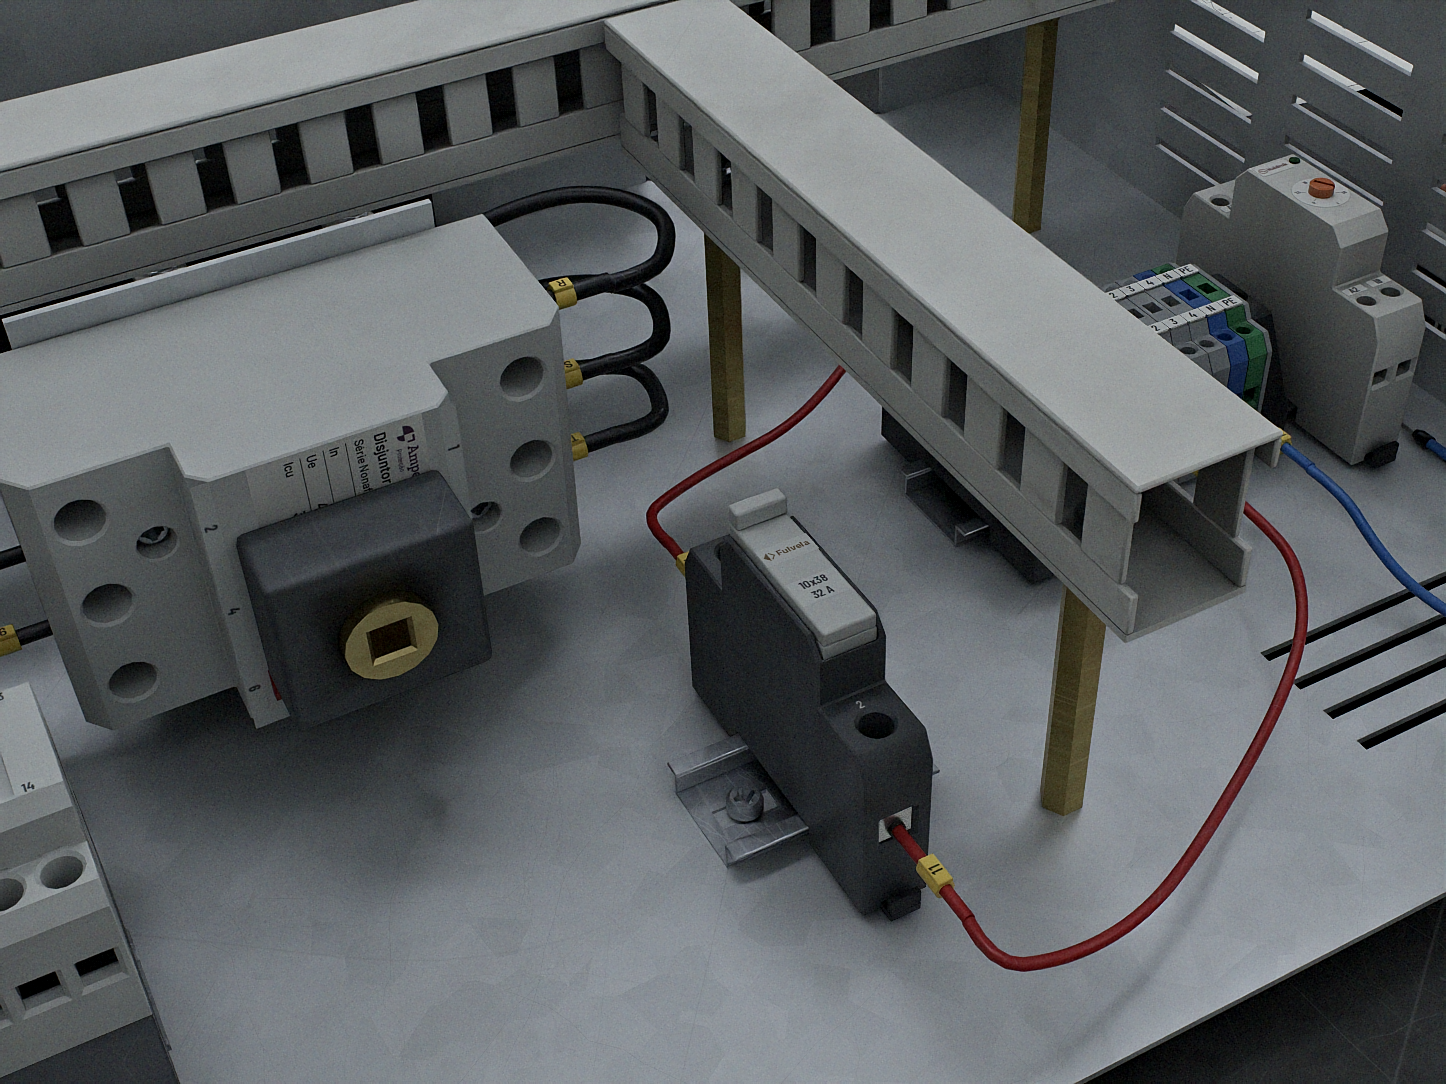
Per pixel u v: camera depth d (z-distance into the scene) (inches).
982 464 15.76
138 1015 14.58
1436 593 19.82
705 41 19.33
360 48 19.47
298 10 23.02
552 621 19.94
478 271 17.84
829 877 17.19
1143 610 14.81
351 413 16.25
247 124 18.74
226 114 18.60
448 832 17.75
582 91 20.52
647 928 16.82
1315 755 18.13
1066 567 15.07
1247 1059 16.49
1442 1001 16.88
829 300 17.36
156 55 22.50
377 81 19.15
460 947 16.73
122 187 19.77
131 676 17.71
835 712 15.96
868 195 16.87
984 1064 15.64
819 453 21.99
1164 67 24.92
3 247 18.37
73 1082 14.43
